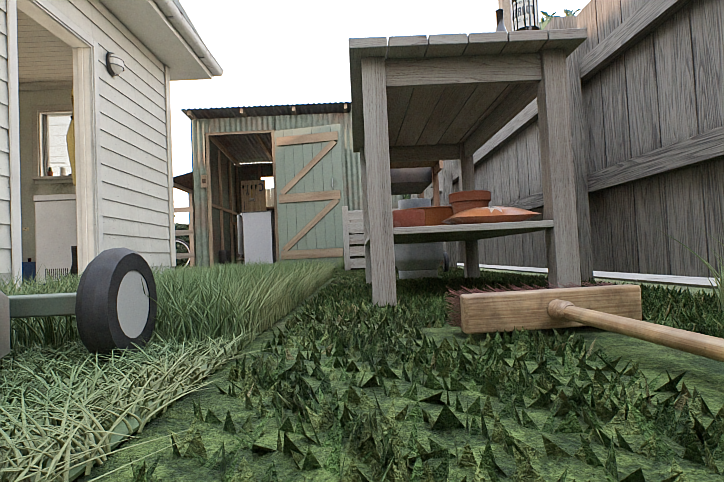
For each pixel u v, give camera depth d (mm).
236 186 8859
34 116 5256
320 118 6579
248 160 8939
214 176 7550
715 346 448
